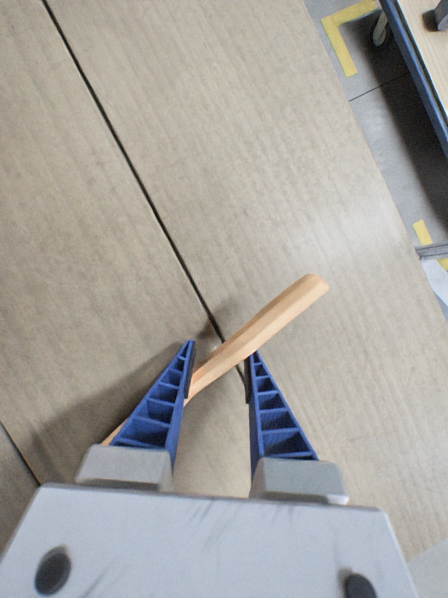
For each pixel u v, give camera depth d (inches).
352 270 6.48
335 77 6.21
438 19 31.87
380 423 6.75
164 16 5.82
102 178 5.88
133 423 3.95
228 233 6.18
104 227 5.94
